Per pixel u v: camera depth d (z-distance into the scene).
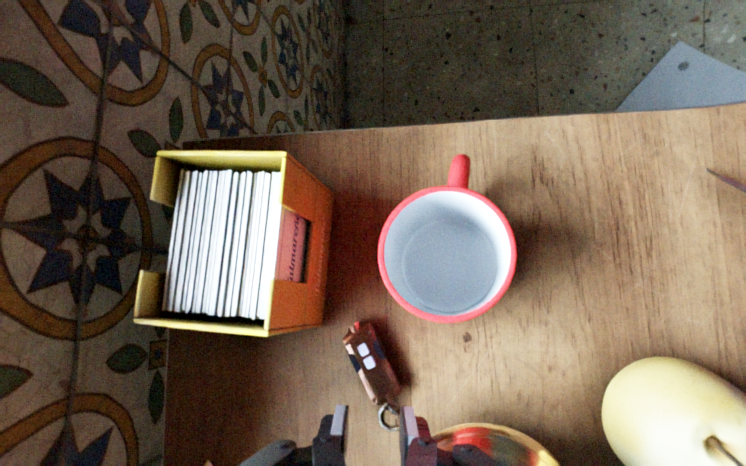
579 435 0.308
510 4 1.154
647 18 1.082
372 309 0.349
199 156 0.281
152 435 0.410
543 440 0.312
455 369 0.331
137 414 0.392
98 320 0.352
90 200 0.348
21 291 0.290
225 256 0.283
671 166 0.324
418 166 0.360
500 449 0.254
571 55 1.103
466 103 1.134
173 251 0.291
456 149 0.357
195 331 0.374
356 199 0.366
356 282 0.355
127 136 0.390
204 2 0.518
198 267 0.288
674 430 0.230
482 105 1.126
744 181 0.314
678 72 1.037
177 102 0.465
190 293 0.284
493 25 1.153
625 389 0.263
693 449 0.227
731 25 1.045
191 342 0.373
